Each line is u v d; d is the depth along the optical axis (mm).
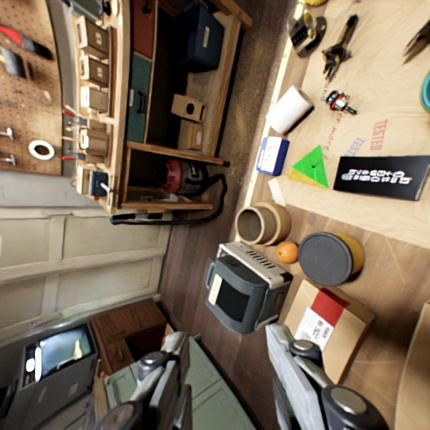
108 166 1479
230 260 556
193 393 1732
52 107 1672
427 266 399
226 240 1983
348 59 479
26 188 1748
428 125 399
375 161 424
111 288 2494
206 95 1866
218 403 1717
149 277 2755
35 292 2076
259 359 1740
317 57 522
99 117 1628
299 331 493
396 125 423
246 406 1814
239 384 1894
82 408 2111
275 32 1617
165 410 97
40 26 1574
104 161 1518
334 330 443
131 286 2641
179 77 2153
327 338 452
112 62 1336
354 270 425
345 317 428
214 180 2091
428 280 400
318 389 96
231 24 1659
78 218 2034
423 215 399
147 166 2229
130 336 2269
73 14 1488
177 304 2574
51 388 1965
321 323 459
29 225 1853
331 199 497
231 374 1959
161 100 2116
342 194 481
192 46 1902
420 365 333
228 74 1770
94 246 2198
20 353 2139
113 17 1331
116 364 1981
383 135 434
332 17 506
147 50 1374
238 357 1897
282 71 584
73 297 2280
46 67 1613
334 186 473
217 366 2042
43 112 1655
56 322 2248
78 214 2017
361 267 457
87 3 1397
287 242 538
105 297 2487
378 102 441
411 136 410
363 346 465
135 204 1629
